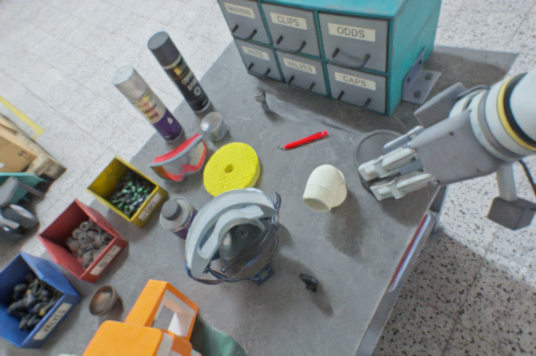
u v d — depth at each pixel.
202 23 2.863
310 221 0.654
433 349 1.188
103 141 2.475
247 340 0.583
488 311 1.196
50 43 3.569
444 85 0.711
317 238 0.631
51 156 2.535
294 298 0.590
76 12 3.765
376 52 0.599
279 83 0.896
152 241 0.767
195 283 0.674
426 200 0.600
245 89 0.933
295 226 0.660
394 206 0.613
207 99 0.944
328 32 0.637
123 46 3.105
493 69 0.692
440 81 0.719
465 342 1.174
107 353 0.493
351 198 0.649
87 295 0.752
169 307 0.611
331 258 0.603
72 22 3.671
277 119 0.830
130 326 0.511
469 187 1.416
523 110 0.249
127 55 3.003
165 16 3.134
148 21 3.191
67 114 2.810
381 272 0.563
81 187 2.285
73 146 2.557
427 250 1.343
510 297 1.199
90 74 3.031
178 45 2.818
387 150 0.456
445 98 0.310
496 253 1.272
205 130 0.843
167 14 3.140
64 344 0.710
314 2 0.620
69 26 3.644
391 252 0.574
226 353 0.584
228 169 0.787
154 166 0.803
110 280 0.752
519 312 1.174
